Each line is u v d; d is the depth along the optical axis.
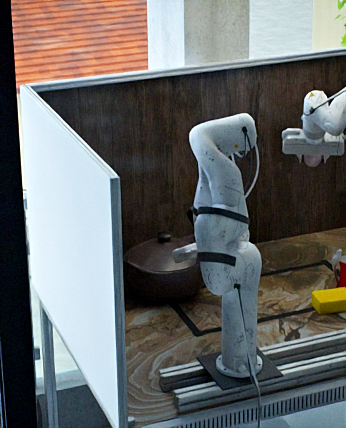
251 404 2.719
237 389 2.727
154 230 3.513
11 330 1.551
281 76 3.518
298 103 3.572
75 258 2.810
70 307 2.938
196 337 3.053
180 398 2.669
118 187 2.419
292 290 3.326
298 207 3.696
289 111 3.569
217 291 2.625
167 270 3.200
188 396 2.677
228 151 2.681
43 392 3.863
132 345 3.017
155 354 2.965
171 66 3.542
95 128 3.328
